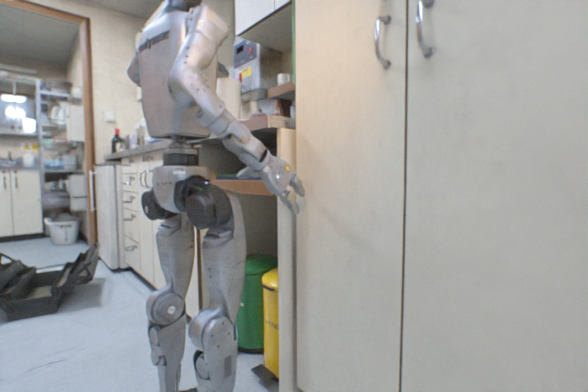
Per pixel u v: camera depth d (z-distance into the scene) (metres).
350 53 0.730
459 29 0.547
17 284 1.633
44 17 2.749
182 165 0.759
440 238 0.592
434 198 0.597
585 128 0.430
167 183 0.739
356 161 0.733
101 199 2.393
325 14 0.783
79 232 3.633
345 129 0.753
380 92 0.675
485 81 0.521
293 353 0.960
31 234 3.479
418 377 0.638
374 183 0.698
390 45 0.651
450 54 0.561
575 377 0.450
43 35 3.104
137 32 2.760
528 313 0.491
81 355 1.239
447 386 0.594
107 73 2.618
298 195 0.893
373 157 0.697
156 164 1.658
